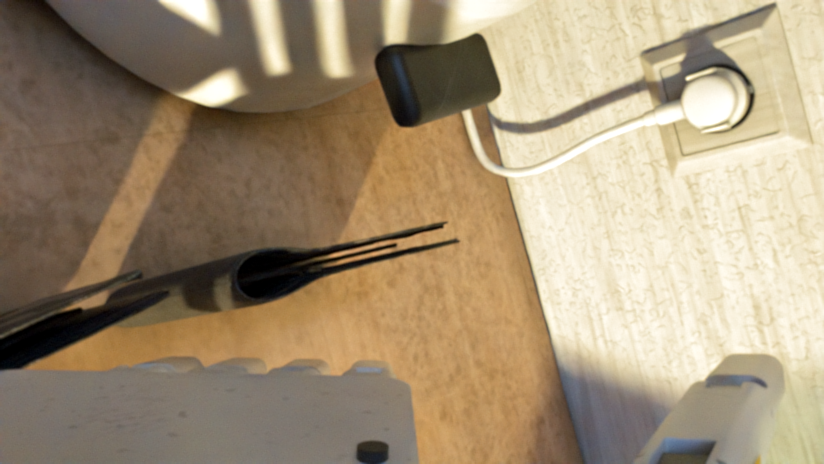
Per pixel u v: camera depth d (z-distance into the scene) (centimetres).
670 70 41.5
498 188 49.9
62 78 27.6
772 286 41.3
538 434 48.0
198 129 32.0
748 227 41.5
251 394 11.3
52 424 9.6
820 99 37.8
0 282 24.6
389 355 38.5
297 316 34.2
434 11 23.2
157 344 28.6
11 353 18.8
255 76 27.3
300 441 9.3
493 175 49.8
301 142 36.6
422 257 42.2
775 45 37.9
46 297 24.2
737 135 39.9
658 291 45.9
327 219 36.9
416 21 23.8
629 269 46.9
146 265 28.8
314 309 35.1
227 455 8.7
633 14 43.2
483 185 48.6
